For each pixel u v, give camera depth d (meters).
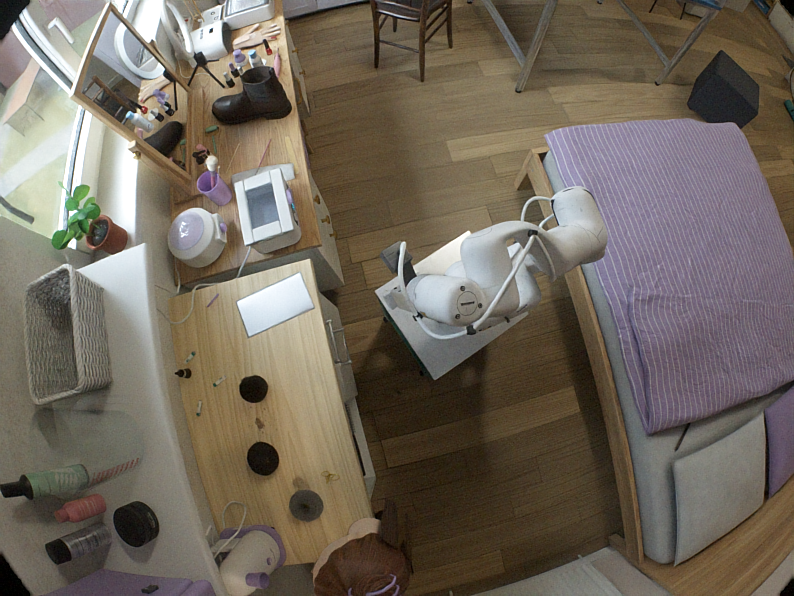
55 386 0.438
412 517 1.590
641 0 2.264
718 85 1.668
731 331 1.224
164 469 0.454
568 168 1.394
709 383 1.182
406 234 1.838
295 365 0.936
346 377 1.438
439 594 1.510
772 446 1.116
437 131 1.949
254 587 0.650
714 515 1.022
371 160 1.916
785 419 1.099
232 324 0.955
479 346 1.141
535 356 1.727
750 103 1.565
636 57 2.101
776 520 0.887
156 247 0.963
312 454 0.894
